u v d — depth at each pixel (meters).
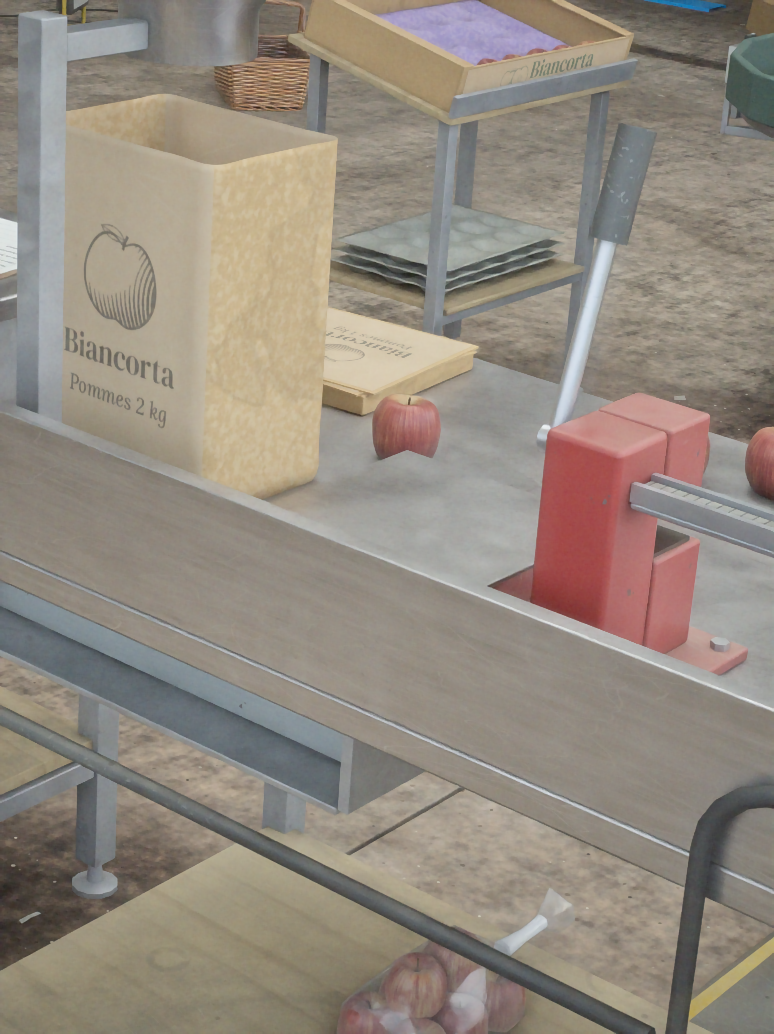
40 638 2.225
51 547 1.953
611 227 1.756
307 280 2.099
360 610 1.742
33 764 2.994
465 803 3.458
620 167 1.750
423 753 1.739
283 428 2.137
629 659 1.591
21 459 1.947
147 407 2.085
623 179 1.750
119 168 2.027
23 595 2.248
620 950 3.118
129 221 2.037
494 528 1.945
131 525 1.881
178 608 1.871
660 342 5.602
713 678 1.564
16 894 3.146
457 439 2.327
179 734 2.066
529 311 5.765
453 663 1.696
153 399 2.077
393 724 1.753
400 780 2.003
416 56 4.530
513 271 4.986
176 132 2.205
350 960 2.626
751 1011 2.994
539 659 1.643
